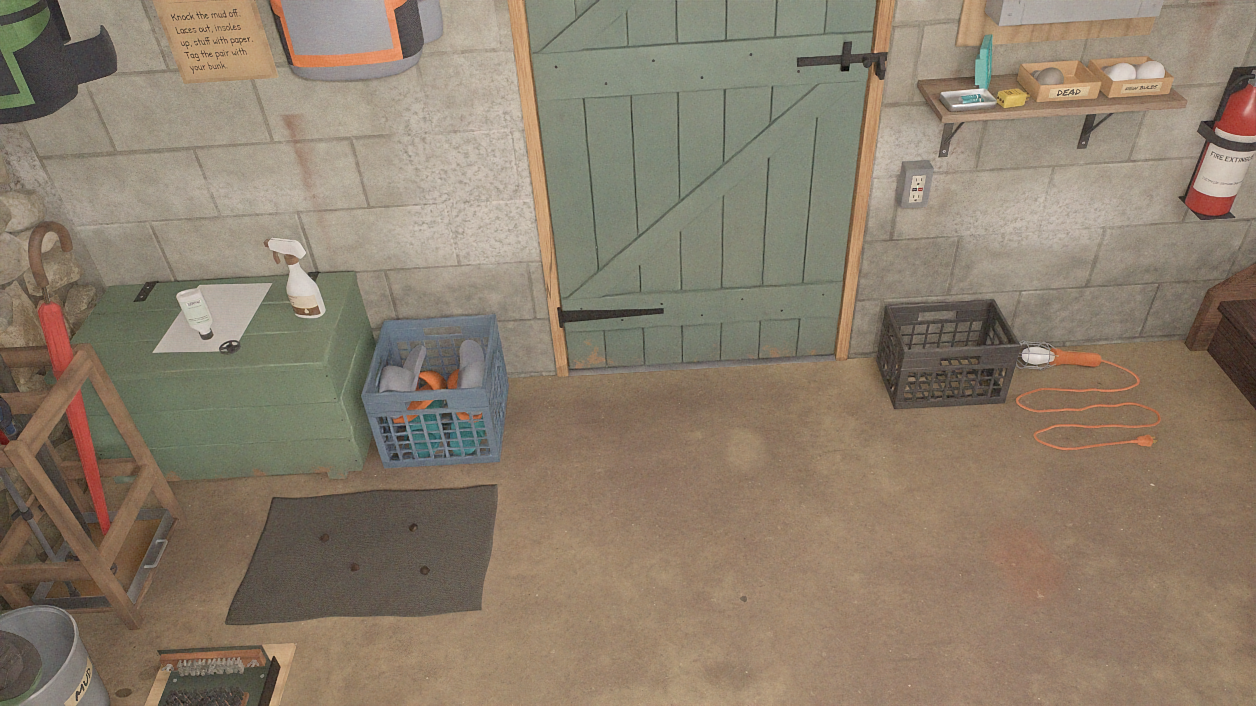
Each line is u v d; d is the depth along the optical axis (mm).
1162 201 2476
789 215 2495
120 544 2133
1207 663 1970
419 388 2799
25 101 1866
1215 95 2282
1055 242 2553
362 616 2183
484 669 2058
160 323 2396
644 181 2419
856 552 2249
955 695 1946
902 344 2515
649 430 2623
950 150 2365
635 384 2782
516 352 2766
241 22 2103
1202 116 2318
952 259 2581
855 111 2305
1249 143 2230
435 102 2251
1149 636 2027
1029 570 2180
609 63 2196
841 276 2629
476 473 2530
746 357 2816
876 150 2362
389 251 2526
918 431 2559
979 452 2484
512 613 2169
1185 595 2103
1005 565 2195
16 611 1957
